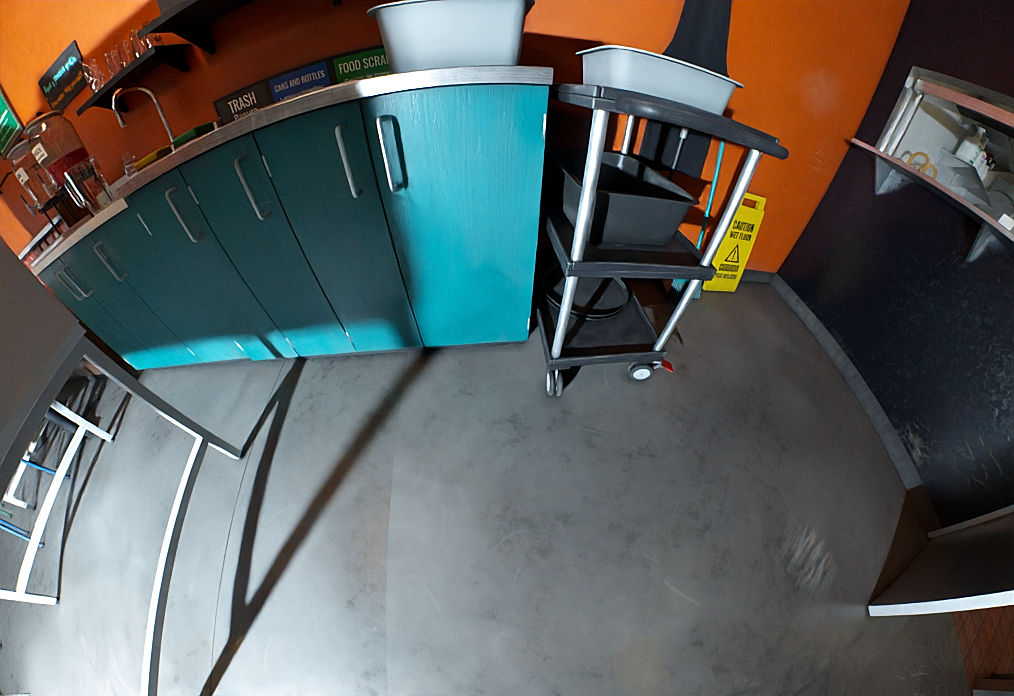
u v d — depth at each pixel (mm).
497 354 1161
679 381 1079
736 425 941
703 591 598
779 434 901
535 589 648
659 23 563
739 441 898
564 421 976
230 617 486
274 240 622
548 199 877
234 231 567
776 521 692
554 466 876
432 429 954
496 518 775
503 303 915
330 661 477
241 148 414
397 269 770
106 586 368
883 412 813
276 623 513
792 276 1402
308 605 568
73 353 255
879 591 414
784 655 410
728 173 1029
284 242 635
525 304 926
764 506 732
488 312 941
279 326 876
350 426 949
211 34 373
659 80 352
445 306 902
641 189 808
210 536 631
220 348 940
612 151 997
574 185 643
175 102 493
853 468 753
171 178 393
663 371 1111
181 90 471
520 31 374
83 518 481
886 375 802
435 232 693
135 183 342
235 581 562
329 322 897
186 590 492
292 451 872
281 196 535
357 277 771
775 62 567
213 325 835
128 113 411
